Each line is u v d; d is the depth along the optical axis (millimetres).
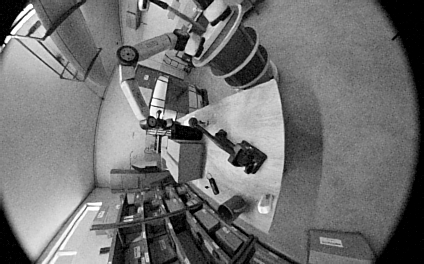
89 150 1407
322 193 348
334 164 329
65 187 546
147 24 1439
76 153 946
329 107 396
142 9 276
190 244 858
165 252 601
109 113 1972
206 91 1992
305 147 553
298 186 531
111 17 806
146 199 1806
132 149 2365
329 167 357
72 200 608
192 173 505
